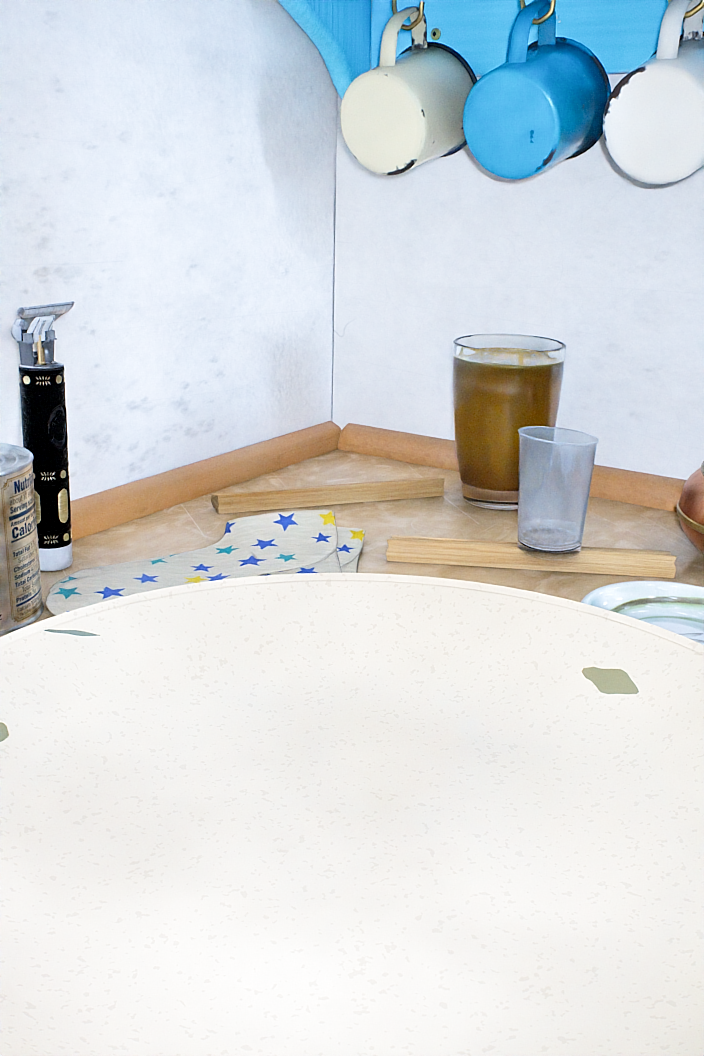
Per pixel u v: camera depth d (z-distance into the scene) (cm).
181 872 39.2
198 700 50.5
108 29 72.4
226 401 89.4
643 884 38.9
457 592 56.4
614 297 84.9
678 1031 31.1
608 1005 33.1
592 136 78.5
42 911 36.6
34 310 64.8
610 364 86.5
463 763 46.6
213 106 81.8
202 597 55.3
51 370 66.3
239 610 55.2
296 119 89.9
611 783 45.0
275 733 48.7
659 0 76.4
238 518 76.0
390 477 91.9
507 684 51.8
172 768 45.7
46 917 36.4
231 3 81.3
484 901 38.0
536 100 72.9
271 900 37.8
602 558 71.5
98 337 76.8
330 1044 31.6
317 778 45.3
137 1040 31.1
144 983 33.8
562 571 71.8
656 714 47.9
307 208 93.4
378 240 94.9
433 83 79.1
